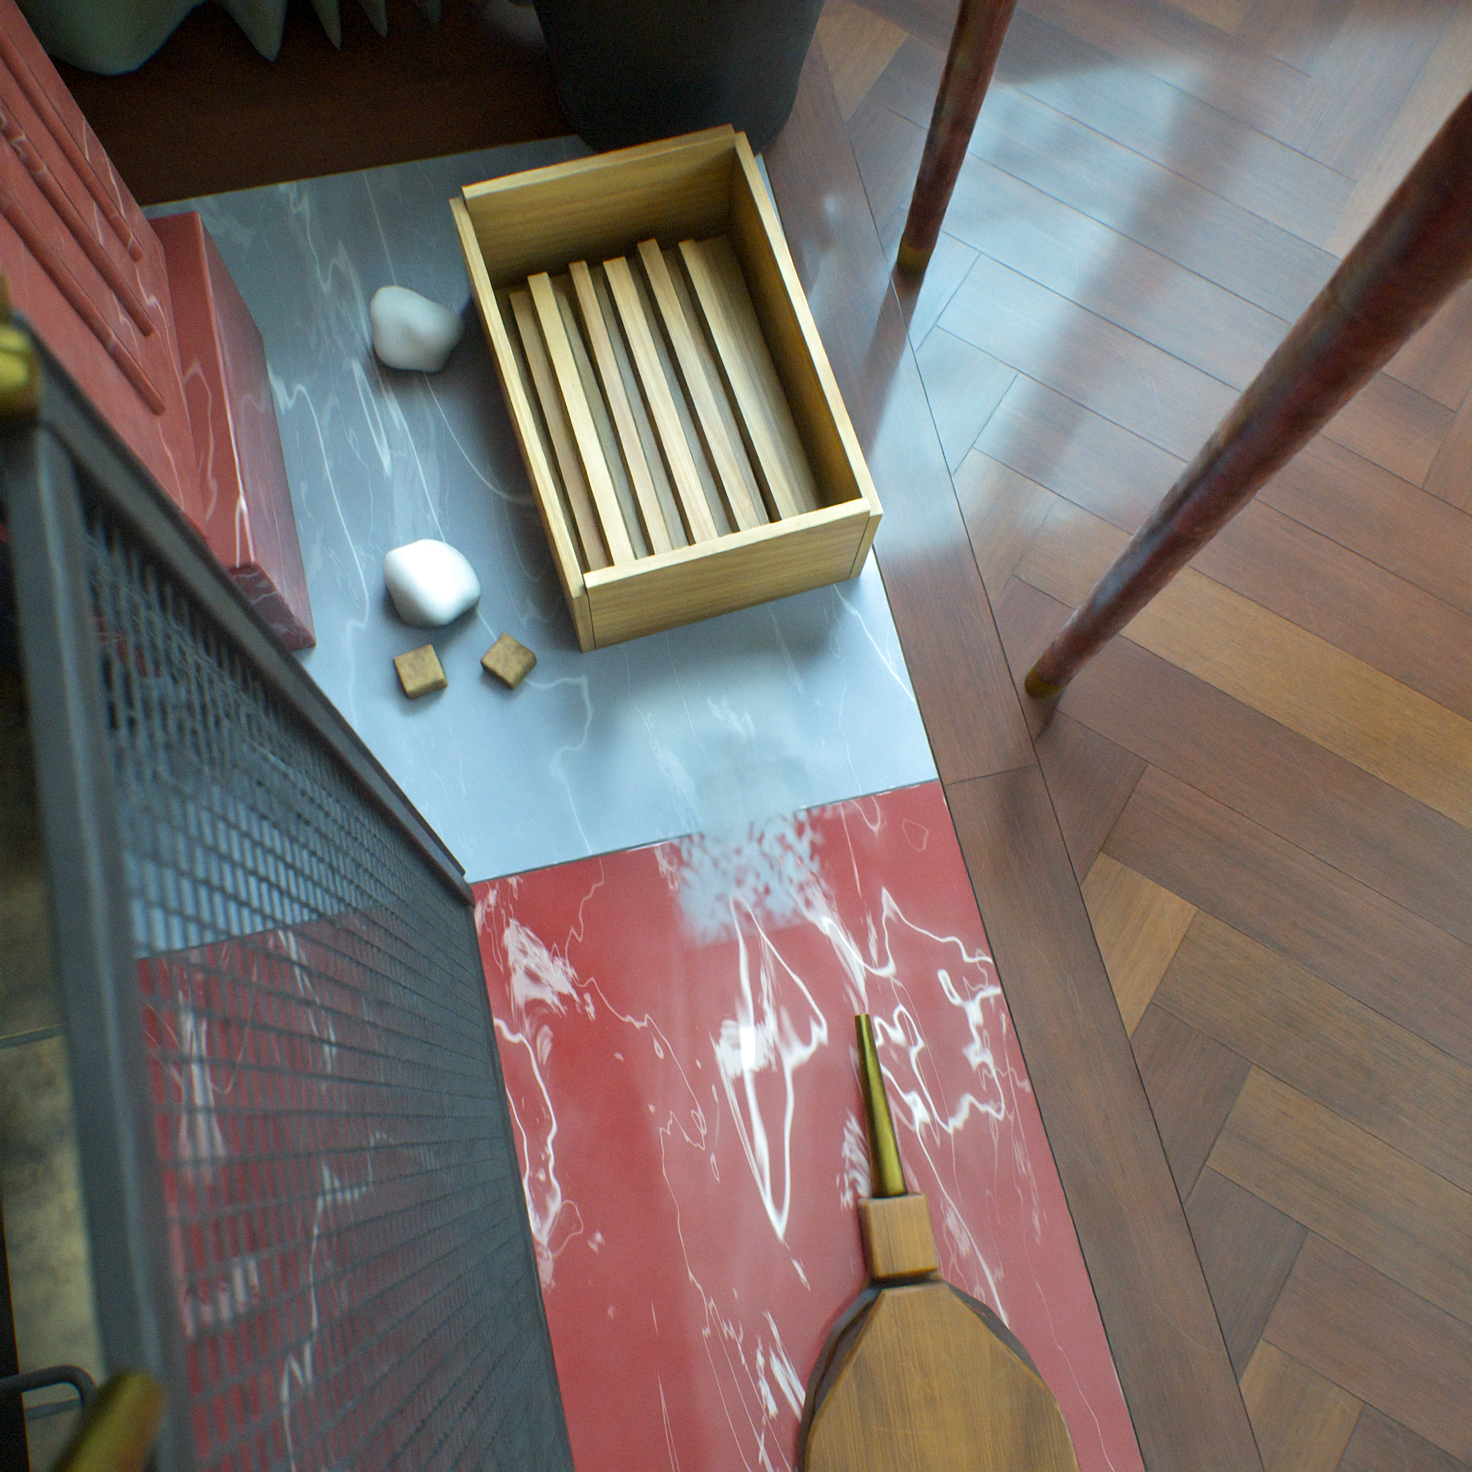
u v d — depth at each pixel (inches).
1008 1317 31.96
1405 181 17.46
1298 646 36.97
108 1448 7.83
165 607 13.40
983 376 38.85
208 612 14.32
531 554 36.75
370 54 40.92
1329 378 20.45
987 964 34.20
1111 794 35.58
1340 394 20.82
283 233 39.10
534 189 35.10
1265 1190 33.00
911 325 39.20
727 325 37.77
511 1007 33.38
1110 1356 31.83
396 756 35.02
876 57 41.71
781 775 35.28
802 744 35.60
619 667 35.97
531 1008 33.40
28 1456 30.12
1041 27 42.29
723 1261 32.00
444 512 36.97
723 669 36.08
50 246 23.64
